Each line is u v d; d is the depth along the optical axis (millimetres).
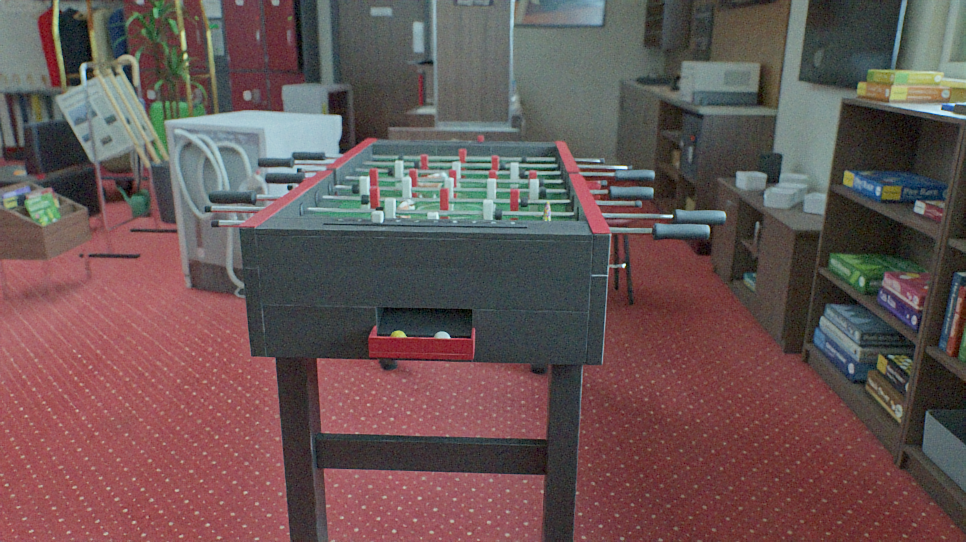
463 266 1497
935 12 2756
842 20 3336
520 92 7665
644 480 2241
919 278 2418
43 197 3712
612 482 2229
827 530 2018
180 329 3370
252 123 3608
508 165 2491
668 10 6394
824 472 2291
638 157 6451
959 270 2112
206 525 2015
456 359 1560
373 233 1484
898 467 2314
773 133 4374
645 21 7301
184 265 3887
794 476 2269
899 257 2837
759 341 3294
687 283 4080
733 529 2019
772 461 2349
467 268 1498
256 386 2824
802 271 3056
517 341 1542
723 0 5342
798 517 2072
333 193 2144
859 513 2092
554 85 7630
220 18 7037
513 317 1526
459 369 2986
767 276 3325
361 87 7804
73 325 3406
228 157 3580
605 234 1466
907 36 2933
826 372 2894
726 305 3743
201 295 3819
